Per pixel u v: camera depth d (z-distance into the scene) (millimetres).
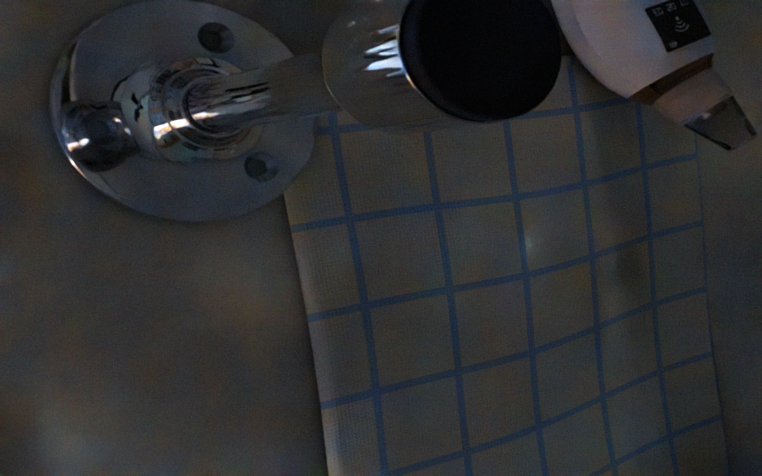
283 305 279
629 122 361
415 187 304
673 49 320
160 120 247
